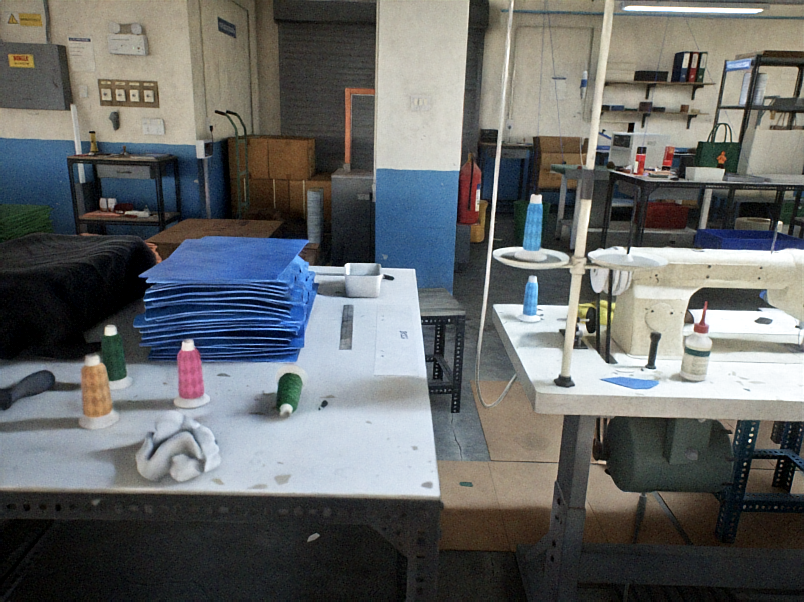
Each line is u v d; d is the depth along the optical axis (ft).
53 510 2.642
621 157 20.613
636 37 25.409
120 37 17.049
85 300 4.350
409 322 4.776
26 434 3.017
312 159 21.784
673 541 6.251
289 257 4.438
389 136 13.173
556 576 4.548
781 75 25.853
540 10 24.933
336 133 26.291
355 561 5.838
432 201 13.575
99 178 18.347
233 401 3.412
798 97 18.735
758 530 6.473
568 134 26.500
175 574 5.616
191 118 17.930
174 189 18.515
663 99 26.108
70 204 18.638
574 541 4.399
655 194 14.565
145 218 17.422
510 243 20.671
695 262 4.204
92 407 3.075
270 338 3.888
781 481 7.239
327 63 25.568
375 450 2.962
